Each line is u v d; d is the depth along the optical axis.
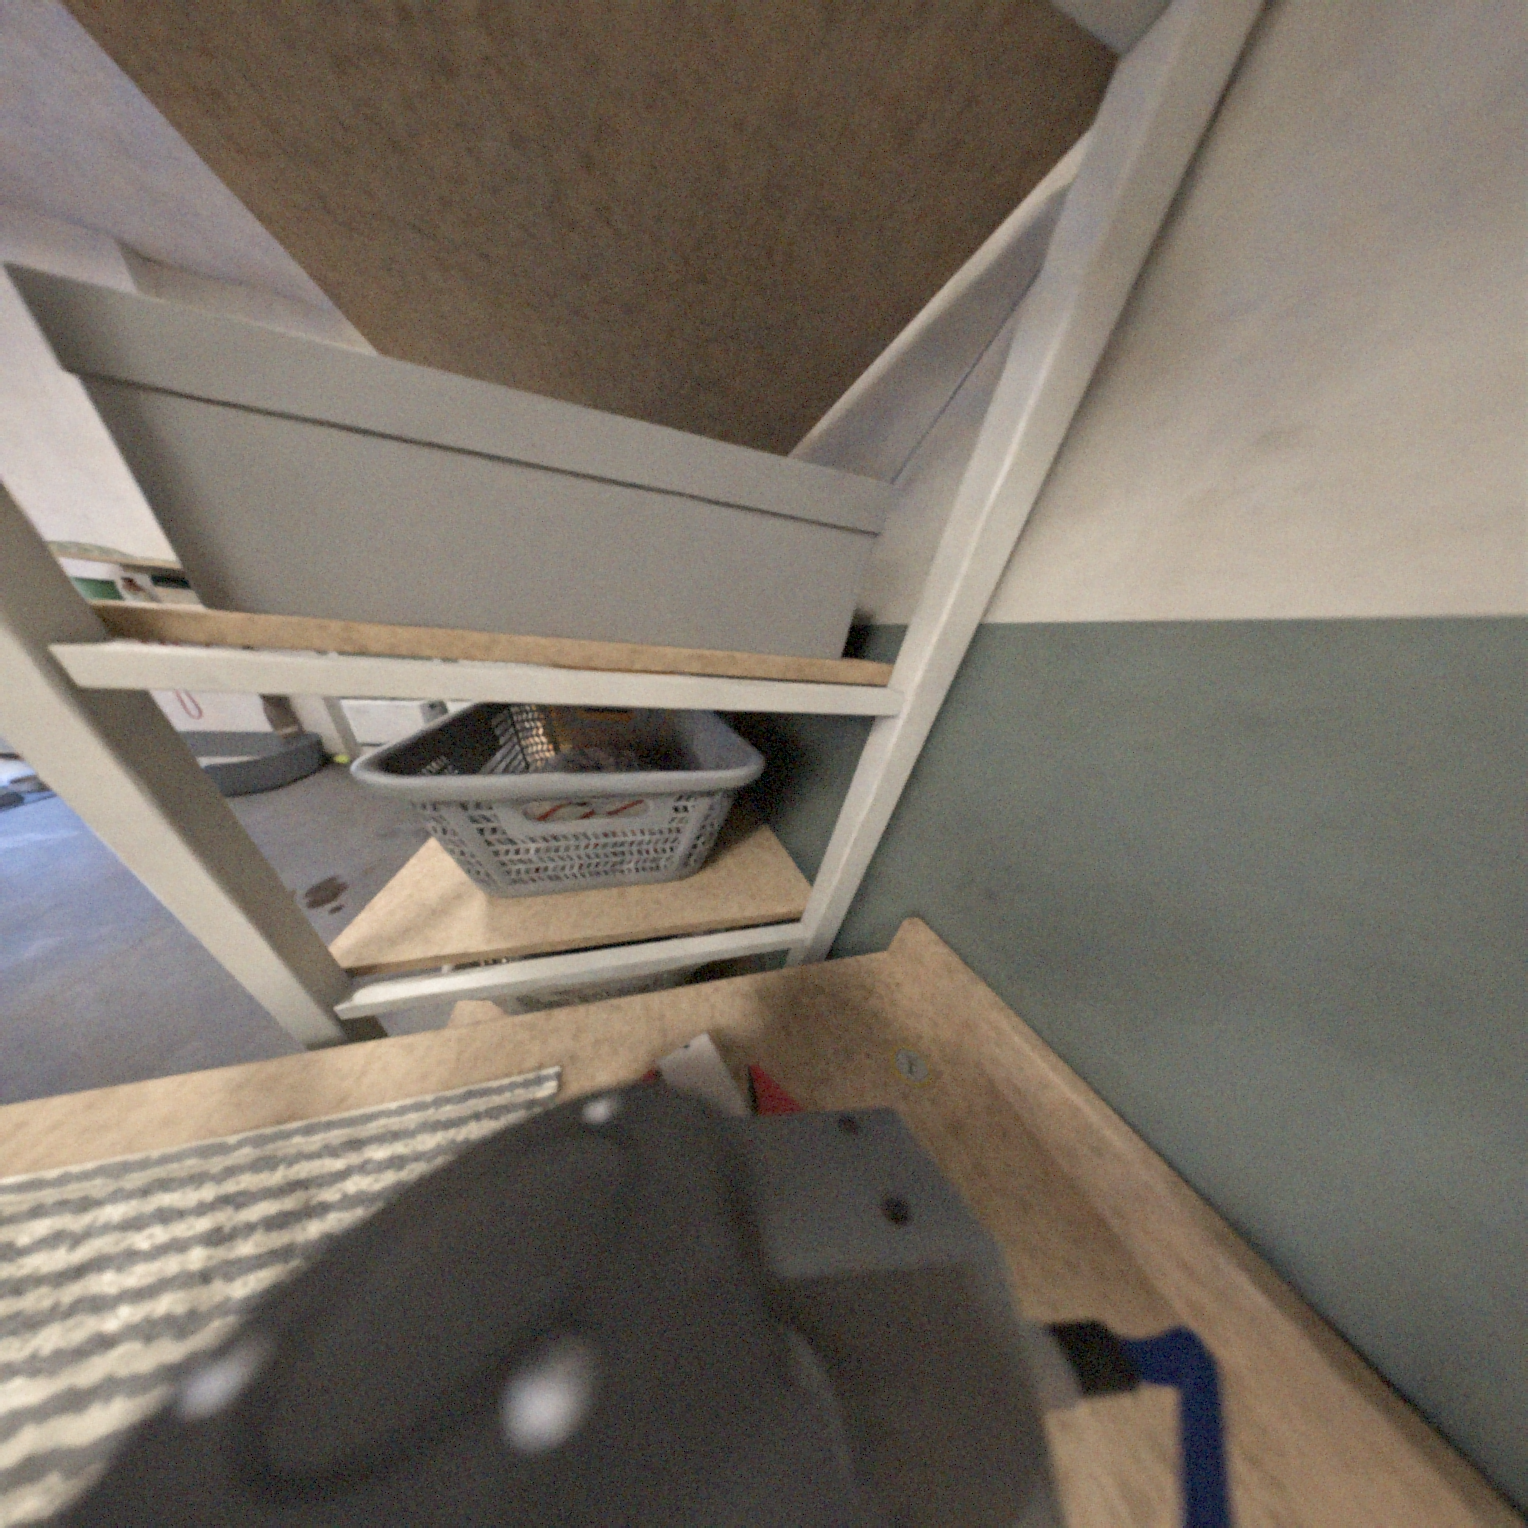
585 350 0.318
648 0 0.138
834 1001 0.246
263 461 0.149
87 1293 0.120
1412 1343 0.104
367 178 0.205
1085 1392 0.075
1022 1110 0.191
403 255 0.247
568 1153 0.052
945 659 0.222
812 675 0.237
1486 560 0.094
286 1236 0.134
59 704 0.137
